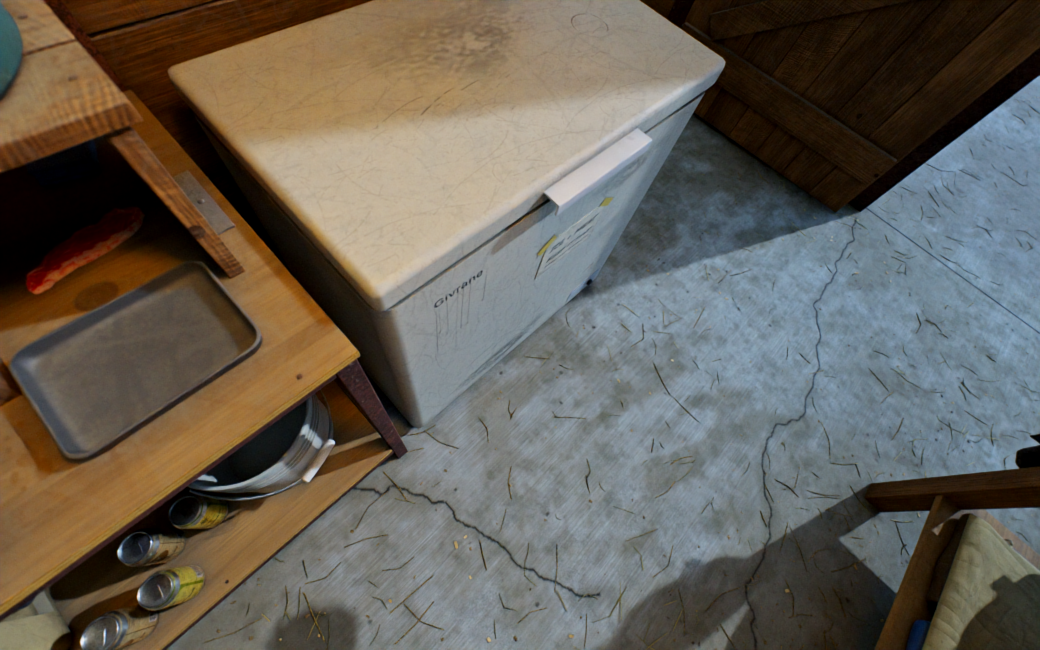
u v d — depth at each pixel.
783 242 1.827
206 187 0.578
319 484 1.000
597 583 1.149
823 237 1.879
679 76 0.778
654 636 1.116
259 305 0.517
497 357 1.269
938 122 1.515
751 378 1.506
